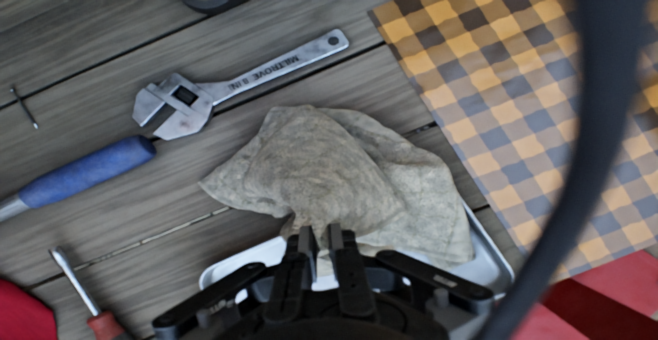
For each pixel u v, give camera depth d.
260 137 0.442
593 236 0.439
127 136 0.471
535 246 0.065
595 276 1.257
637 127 0.435
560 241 0.061
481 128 0.445
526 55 0.442
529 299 0.070
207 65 0.465
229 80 0.464
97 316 0.450
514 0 0.442
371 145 0.427
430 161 0.407
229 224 0.465
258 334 0.141
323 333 0.133
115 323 0.457
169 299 0.469
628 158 0.436
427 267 0.208
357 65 0.454
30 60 0.478
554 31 0.440
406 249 0.443
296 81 0.473
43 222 0.478
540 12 0.441
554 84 0.440
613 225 0.437
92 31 0.473
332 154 0.344
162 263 0.470
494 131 0.444
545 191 0.441
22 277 0.480
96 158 0.437
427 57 0.448
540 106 0.441
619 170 0.437
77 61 0.474
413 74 0.449
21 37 0.479
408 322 0.173
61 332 0.478
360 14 0.454
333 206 0.286
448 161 0.449
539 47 0.441
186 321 0.188
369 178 0.351
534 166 0.442
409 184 0.396
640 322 0.825
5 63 0.480
